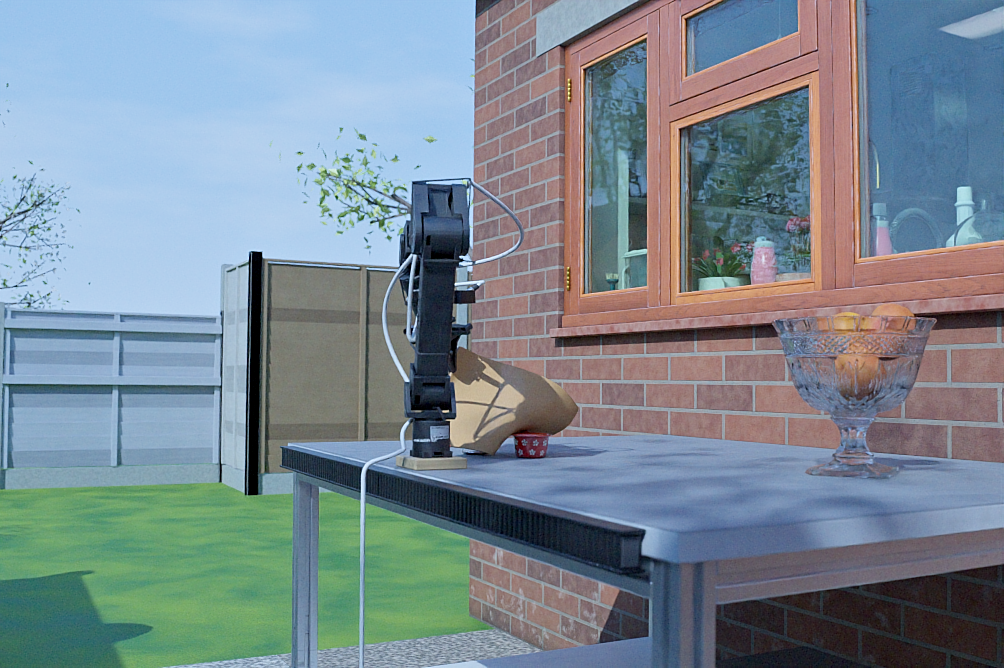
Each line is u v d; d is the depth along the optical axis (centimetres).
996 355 183.1
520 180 349.9
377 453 188.4
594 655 238.3
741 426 245.3
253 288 755.8
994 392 183.2
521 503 117.1
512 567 347.2
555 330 319.2
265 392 759.1
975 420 186.7
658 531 96.0
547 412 187.5
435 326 155.5
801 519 102.5
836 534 102.8
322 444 211.7
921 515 109.0
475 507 125.7
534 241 339.9
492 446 177.4
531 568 335.4
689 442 229.8
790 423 230.4
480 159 378.5
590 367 306.8
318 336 783.5
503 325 358.2
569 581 313.9
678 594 94.5
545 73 336.3
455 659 316.2
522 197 348.3
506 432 179.4
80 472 786.8
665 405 272.8
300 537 210.2
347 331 794.5
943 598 191.5
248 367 753.7
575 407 195.9
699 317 256.1
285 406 769.0
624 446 214.5
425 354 156.7
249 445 750.4
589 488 131.2
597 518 104.9
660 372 275.3
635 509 110.1
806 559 102.1
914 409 199.4
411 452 160.0
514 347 350.4
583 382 310.0
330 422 785.8
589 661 233.1
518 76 353.4
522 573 340.8
